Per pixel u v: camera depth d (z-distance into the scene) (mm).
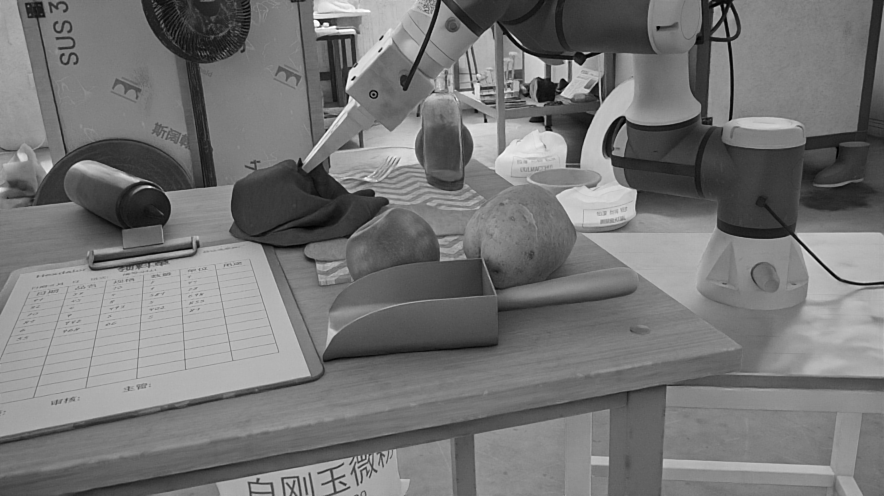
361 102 722
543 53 776
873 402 776
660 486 574
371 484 1397
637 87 955
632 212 3114
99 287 665
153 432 452
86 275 695
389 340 518
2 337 578
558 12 725
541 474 1638
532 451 1717
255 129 2936
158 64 2784
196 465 444
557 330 551
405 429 471
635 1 676
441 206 841
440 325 517
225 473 483
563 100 4185
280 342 546
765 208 901
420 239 585
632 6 678
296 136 2981
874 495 1522
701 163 931
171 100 2831
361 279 578
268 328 569
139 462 435
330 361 524
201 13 2481
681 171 947
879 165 3825
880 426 1741
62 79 2723
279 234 746
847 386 773
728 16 3248
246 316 592
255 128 2935
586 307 586
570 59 764
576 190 2999
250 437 447
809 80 3436
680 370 508
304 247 749
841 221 3066
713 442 1715
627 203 3073
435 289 585
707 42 3267
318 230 772
